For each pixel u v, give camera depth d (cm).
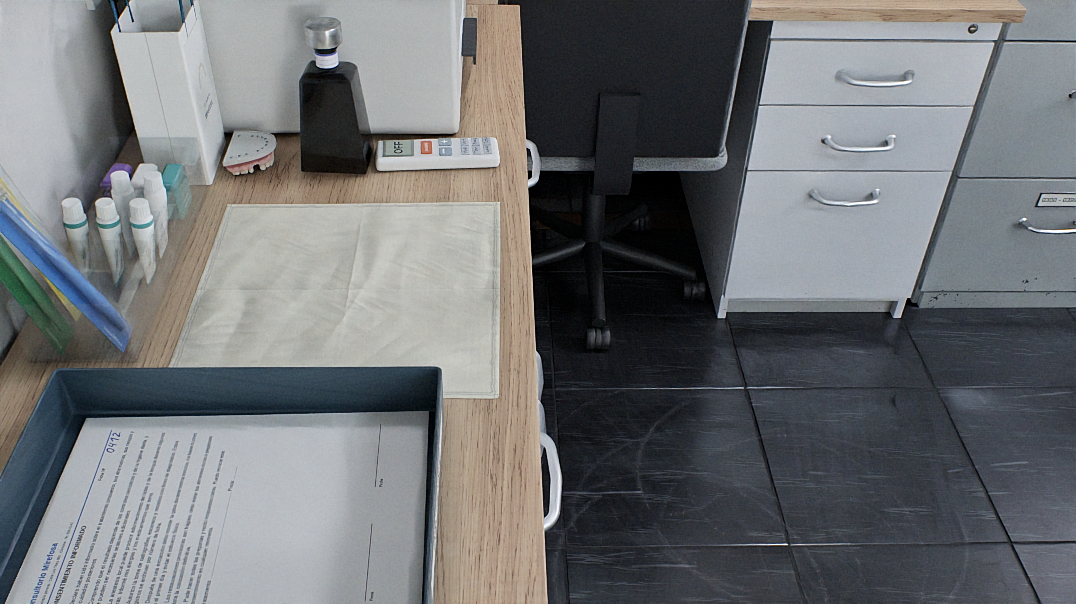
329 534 78.6
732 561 175.5
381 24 118.0
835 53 185.0
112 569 75.6
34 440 81.4
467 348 96.9
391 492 82.0
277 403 88.8
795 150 197.8
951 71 188.1
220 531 78.6
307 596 74.2
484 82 140.3
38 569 75.5
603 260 243.0
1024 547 179.3
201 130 114.2
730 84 177.1
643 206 247.3
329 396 88.4
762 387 209.8
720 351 218.3
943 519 183.7
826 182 202.7
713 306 230.3
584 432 198.6
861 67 187.0
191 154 115.5
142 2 114.0
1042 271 225.4
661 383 210.0
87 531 78.3
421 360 95.4
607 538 178.7
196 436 86.3
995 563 176.4
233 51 119.6
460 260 107.8
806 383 211.0
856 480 190.5
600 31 169.0
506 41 150.8
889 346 220.9
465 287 104.2
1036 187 211.1
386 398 88.8
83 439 85.6
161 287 103.2
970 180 209.5
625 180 188.1
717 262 226.8
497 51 148.1
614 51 171.8
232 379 86.8
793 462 193.7
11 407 89.5
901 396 208.7
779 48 184.0
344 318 99.9
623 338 220.9
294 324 99.0
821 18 177.5
